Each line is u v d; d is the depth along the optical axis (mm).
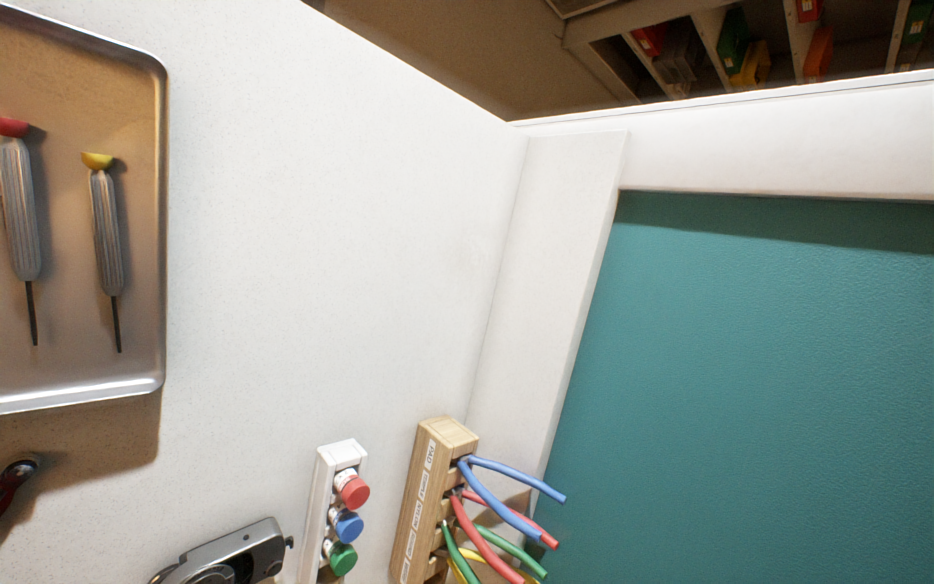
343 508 288
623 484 309
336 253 265
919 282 199
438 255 329
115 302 184
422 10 1222
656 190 292
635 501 301
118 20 167
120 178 177
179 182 196
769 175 238
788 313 238
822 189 220
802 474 230
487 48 1439
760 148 242
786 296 239
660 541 286
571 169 333
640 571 296
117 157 175
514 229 378
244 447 256
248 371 244
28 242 157
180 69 184
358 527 282
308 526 301
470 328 384
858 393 214
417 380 352
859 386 214
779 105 239
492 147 340
